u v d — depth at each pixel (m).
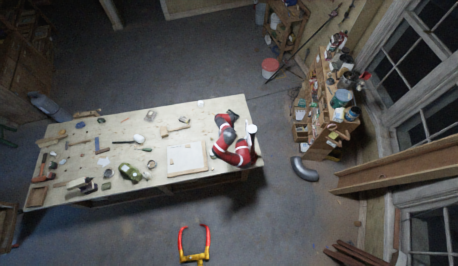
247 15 4.937
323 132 2.336
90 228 2.639
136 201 2.803
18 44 3.283
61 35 4.593
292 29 3.987
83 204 2.472
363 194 2.725
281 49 3.842
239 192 2.857
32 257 2.484
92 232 2.616
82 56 4.248
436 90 1.967
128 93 3.751
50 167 2.087
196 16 4.927
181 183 2.739
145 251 2.510
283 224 2.652
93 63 4.144
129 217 2.703
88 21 4.848
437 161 1.704
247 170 2.508
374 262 1.933
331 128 2.245
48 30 4.283
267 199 2.809
